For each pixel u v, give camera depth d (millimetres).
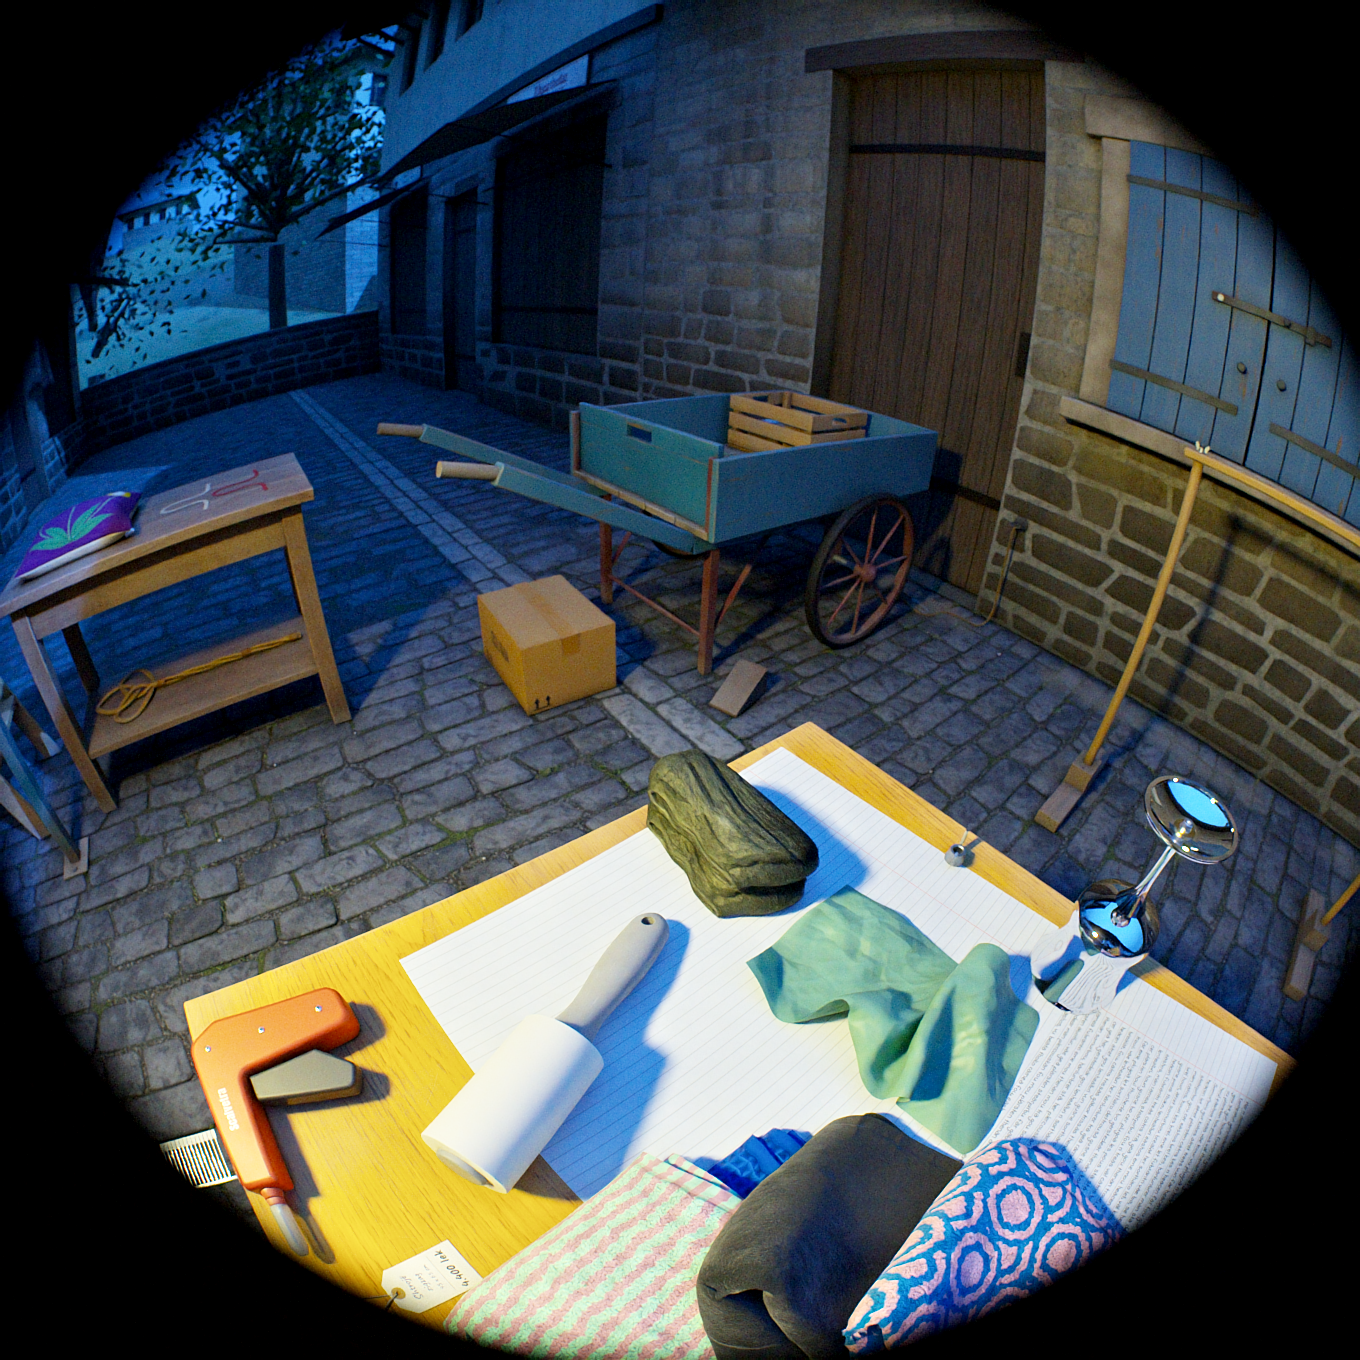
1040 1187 216
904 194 2063
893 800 532
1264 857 1291
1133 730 1819
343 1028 301
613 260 3432
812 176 2211
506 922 410
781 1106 306
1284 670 1445
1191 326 1313
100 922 945
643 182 2976
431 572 2510
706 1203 221
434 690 1847
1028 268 1831
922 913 430
